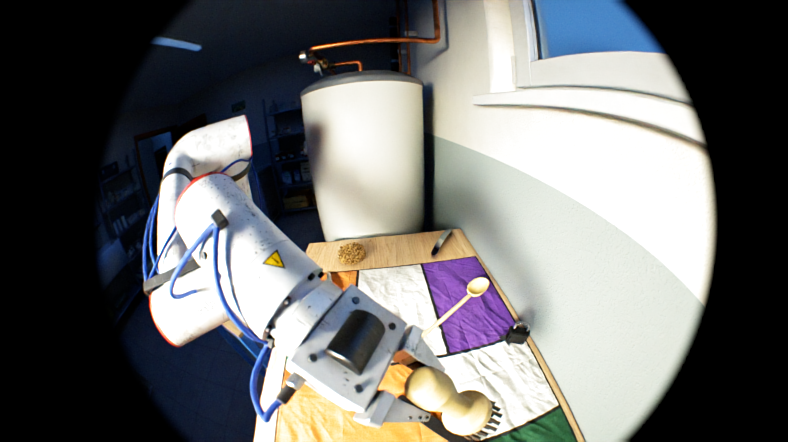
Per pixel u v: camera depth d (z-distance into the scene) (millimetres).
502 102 381
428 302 529
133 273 1061
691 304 62
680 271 88
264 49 1780
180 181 238
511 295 501
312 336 125
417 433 245
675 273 96
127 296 904
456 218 905
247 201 152
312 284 143
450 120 817
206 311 156
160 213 185
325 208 924
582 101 187
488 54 429
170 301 127
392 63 1936
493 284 566
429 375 135
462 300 506
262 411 81
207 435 422
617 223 195
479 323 455
